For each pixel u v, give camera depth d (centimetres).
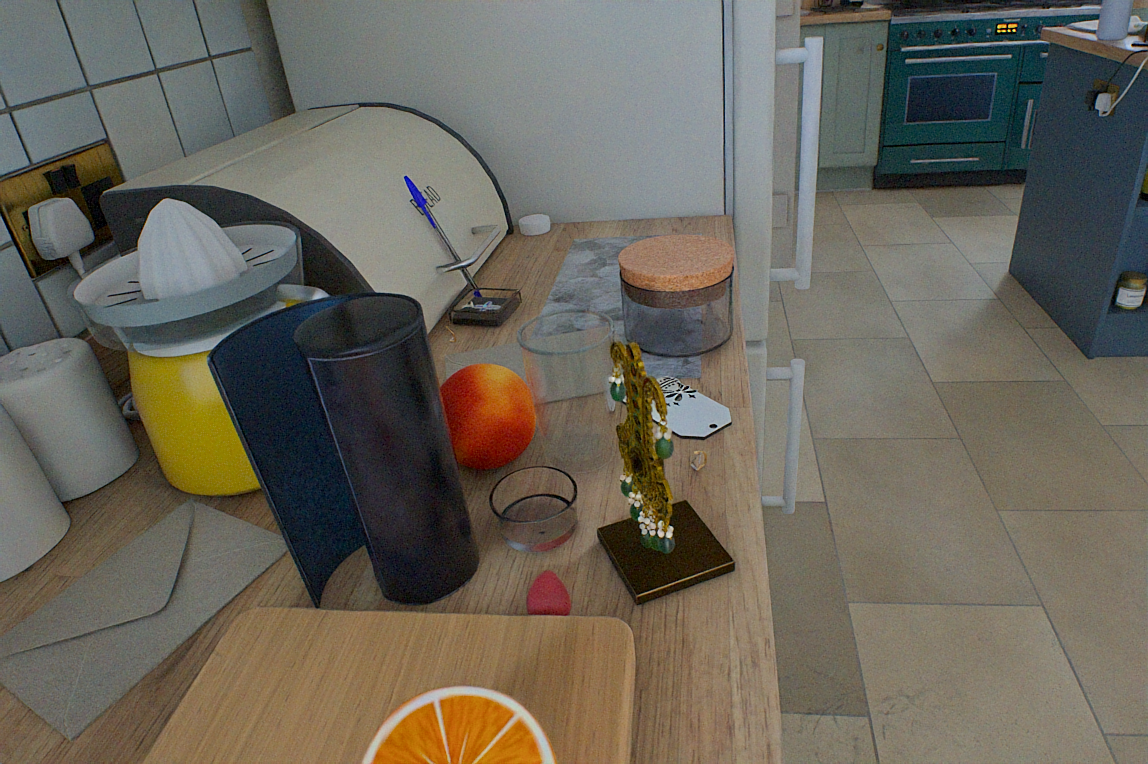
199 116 82.0
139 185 62.3
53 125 62.4
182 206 46.4
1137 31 211.3
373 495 36.8
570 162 96.2
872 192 384.1
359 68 93.6
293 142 74.1
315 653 35.8
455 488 39.7
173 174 64.7
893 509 173.0
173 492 52.9
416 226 72.7
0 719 36.2
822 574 157.8
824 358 238.2
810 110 91.3
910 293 273.6
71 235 62.0
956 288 273.5
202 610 41.8
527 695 32.5
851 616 147.0
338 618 37.7
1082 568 150.1
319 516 42.4
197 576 44.4
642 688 34.7
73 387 50.9
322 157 70.7
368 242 64.8
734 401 55.8
